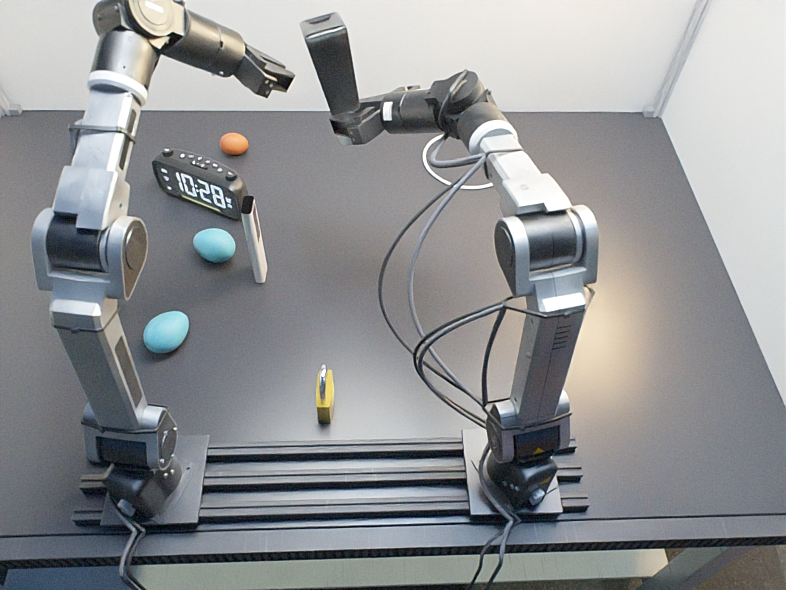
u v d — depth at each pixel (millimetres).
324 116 1470
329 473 967
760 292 1143
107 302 681
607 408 1067
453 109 842
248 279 1196
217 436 1016
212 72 813
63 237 660
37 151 1372
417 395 1069
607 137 1461
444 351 1120
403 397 1066
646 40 1373
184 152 1257
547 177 730
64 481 966
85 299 671
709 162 1304
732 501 984
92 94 688
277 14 1296
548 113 1503
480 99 839
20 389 1051
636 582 1676
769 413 1072
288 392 1064
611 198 1350
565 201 699
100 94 688
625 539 948
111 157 672
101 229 653
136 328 1126
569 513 965
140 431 798
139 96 699
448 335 1140
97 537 924
